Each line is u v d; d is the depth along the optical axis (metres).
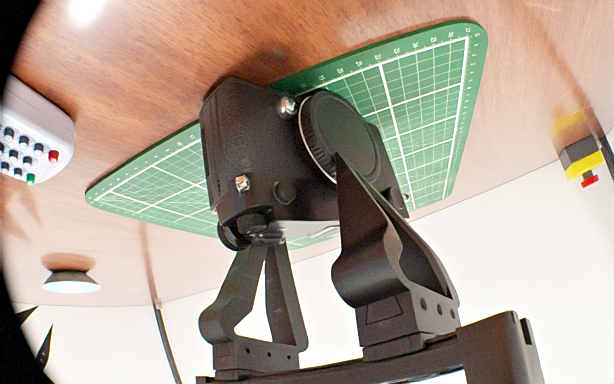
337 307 0.733
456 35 0.161
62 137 0.103
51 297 0.472
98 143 0.145
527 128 0.355
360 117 0.191
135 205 0.227
